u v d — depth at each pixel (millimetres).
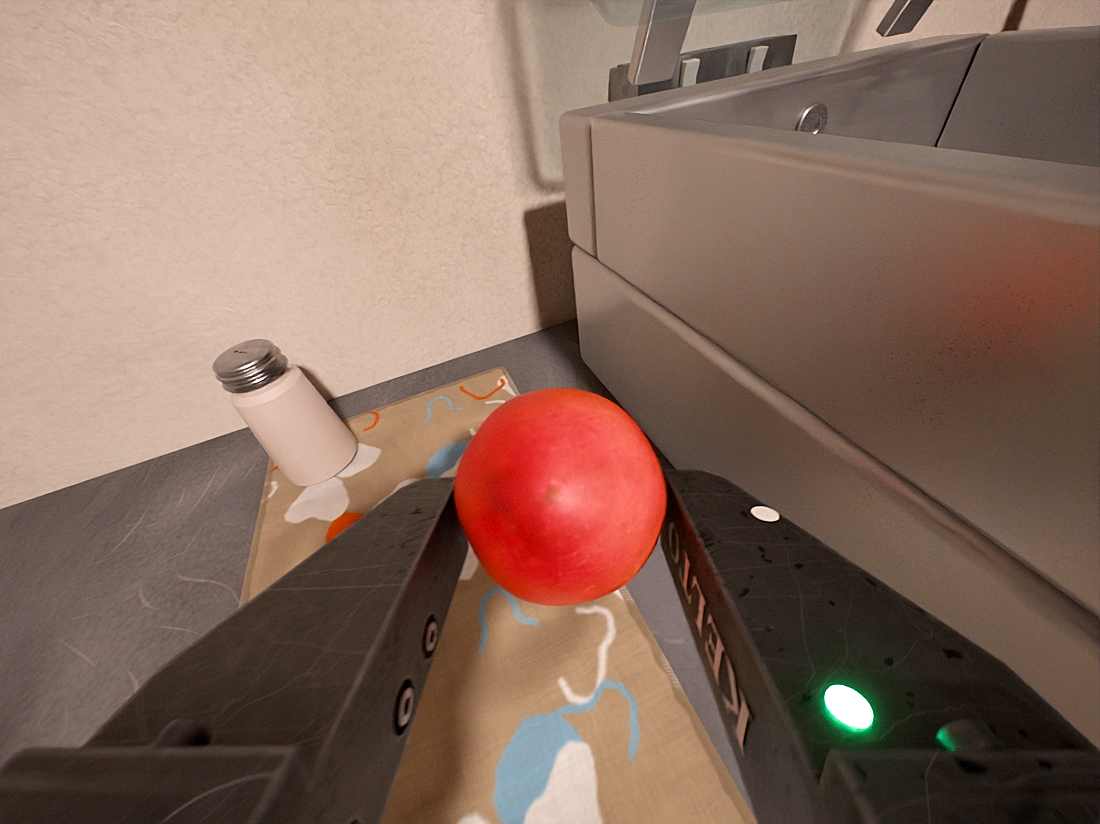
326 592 75
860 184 99
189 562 273
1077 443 79
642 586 222
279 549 270
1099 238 67
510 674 198
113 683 219
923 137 301
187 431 364
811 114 252
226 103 253
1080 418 77
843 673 55
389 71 273
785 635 61
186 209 275
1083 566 84
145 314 301
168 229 278
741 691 63
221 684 59
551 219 375
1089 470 78
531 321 432
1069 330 74
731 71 311
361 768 57
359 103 277
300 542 272
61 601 262
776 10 340
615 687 188
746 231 138
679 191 162
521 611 220
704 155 143
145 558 280
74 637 242
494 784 168
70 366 302
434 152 310
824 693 53
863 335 112
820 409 134
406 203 323
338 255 327
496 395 362
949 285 90
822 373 129
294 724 53
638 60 224
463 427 336
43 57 216
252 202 286
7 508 337
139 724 54
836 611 65
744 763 63
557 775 168
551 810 160
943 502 107
